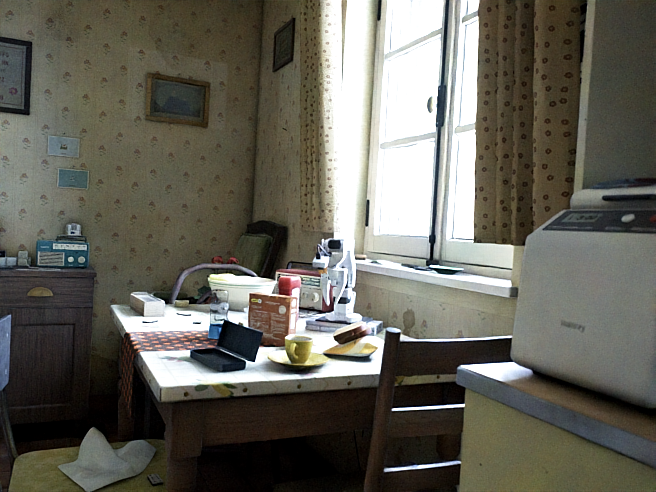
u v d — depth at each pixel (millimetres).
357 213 2473
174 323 1791
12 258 2855
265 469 2567
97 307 3114
